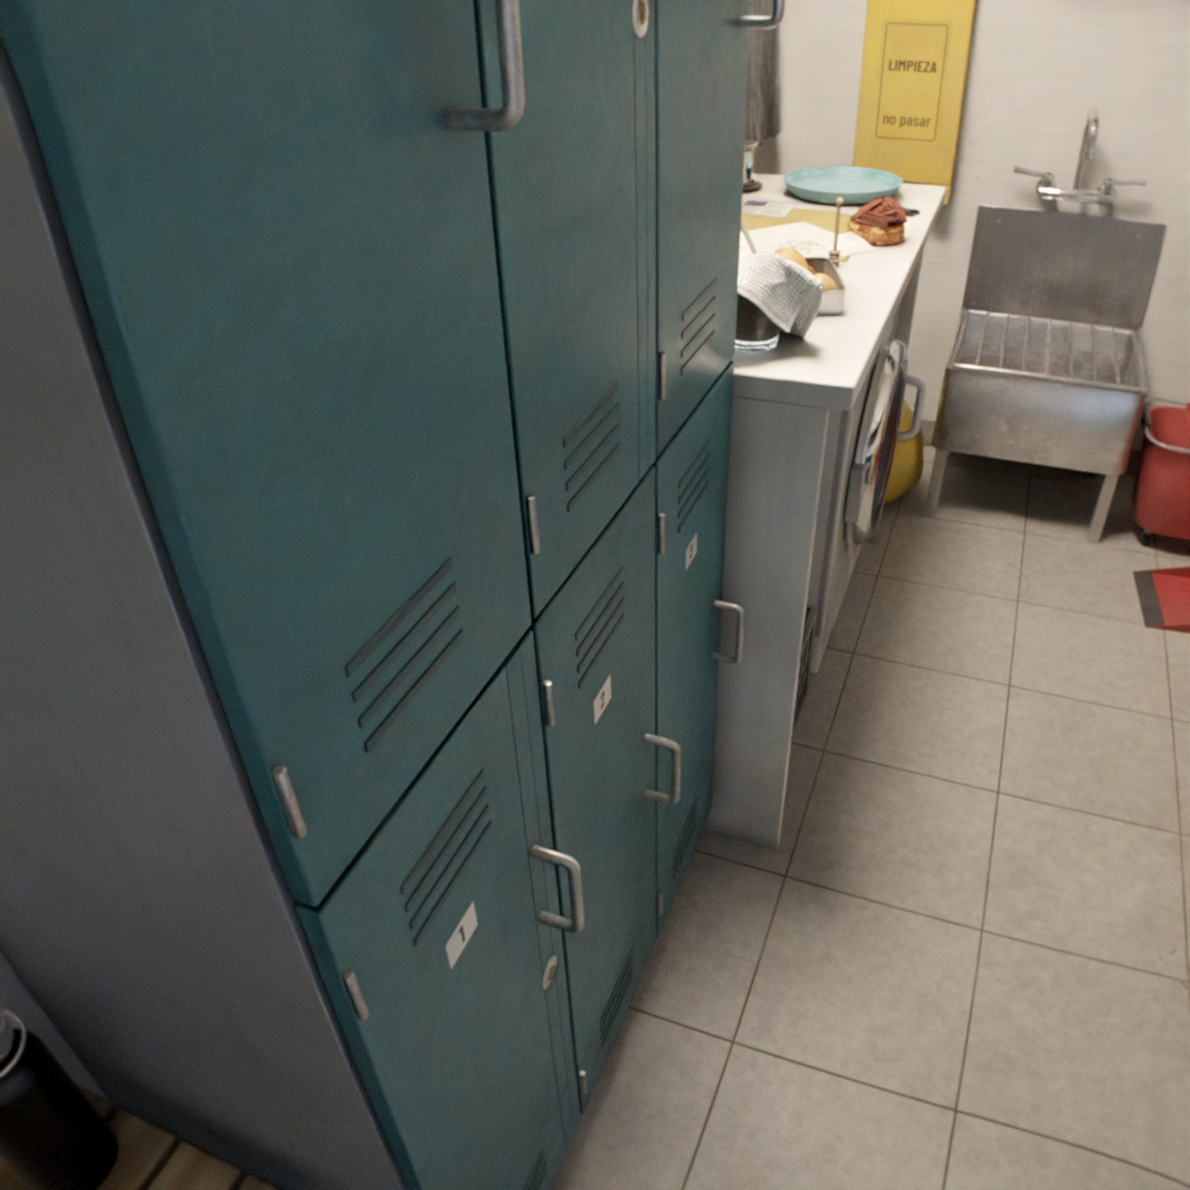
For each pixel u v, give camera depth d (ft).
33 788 2.027
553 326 2.311
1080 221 8.147
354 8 1.417
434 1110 2.587
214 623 1.434
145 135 1.122
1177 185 7.725
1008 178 8.215
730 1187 4.186
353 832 1.911
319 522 1.610
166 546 1.375
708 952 5.190
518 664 2.523
